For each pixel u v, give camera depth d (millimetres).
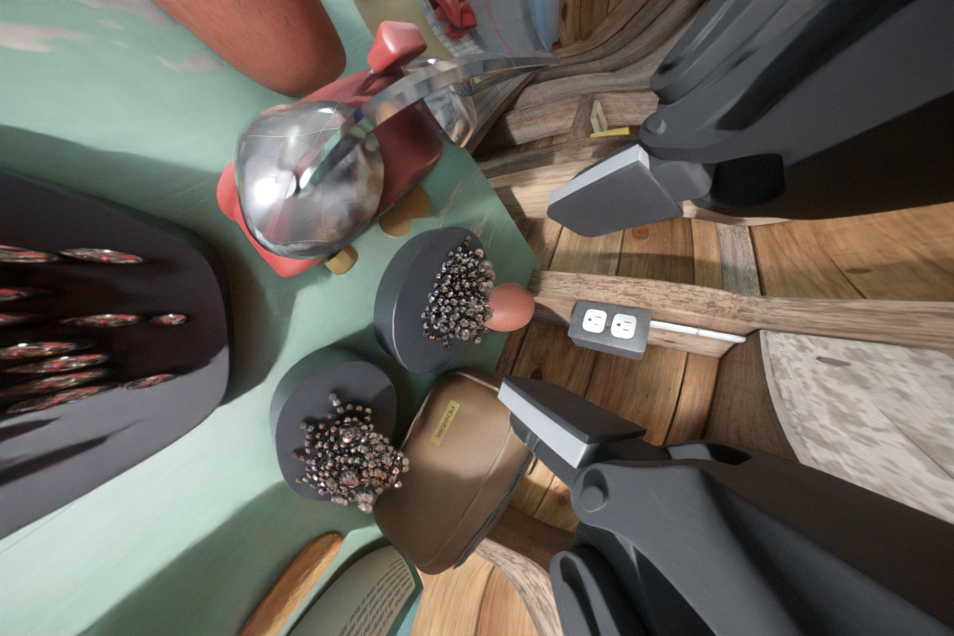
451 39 515
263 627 124
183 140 75
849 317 142
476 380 209
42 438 59
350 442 120
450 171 225
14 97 66
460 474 159
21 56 66
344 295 166
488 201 276
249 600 118
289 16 68
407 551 129
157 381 61
